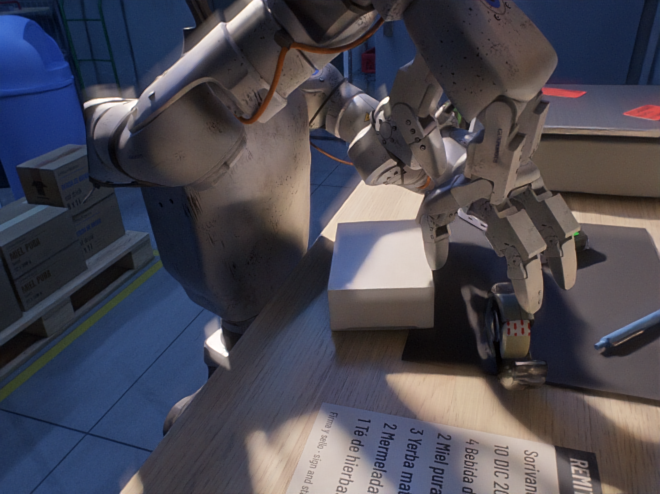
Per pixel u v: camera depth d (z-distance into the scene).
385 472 0.387
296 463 0.398
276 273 0.696
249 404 0.454
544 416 0.428
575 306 0.549
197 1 0.525
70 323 2.139
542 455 0.394
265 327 0.548
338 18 0.322
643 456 0.391
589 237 0.677
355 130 0.674
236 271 0.643
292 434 0.423
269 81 0.340
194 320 2.140
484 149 0.302
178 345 2.003
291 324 0.551
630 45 2.061
